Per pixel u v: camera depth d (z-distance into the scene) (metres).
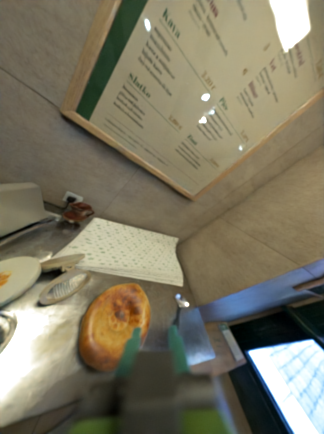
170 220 0.798
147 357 0.079
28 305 0.259
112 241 0.583
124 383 0.077
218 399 0.069
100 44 0.315
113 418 0.061
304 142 0.590
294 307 0.951
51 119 0.407
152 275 0.544
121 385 0.076
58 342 0.239
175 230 0.870
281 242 0.470
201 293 0.576
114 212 0.689
